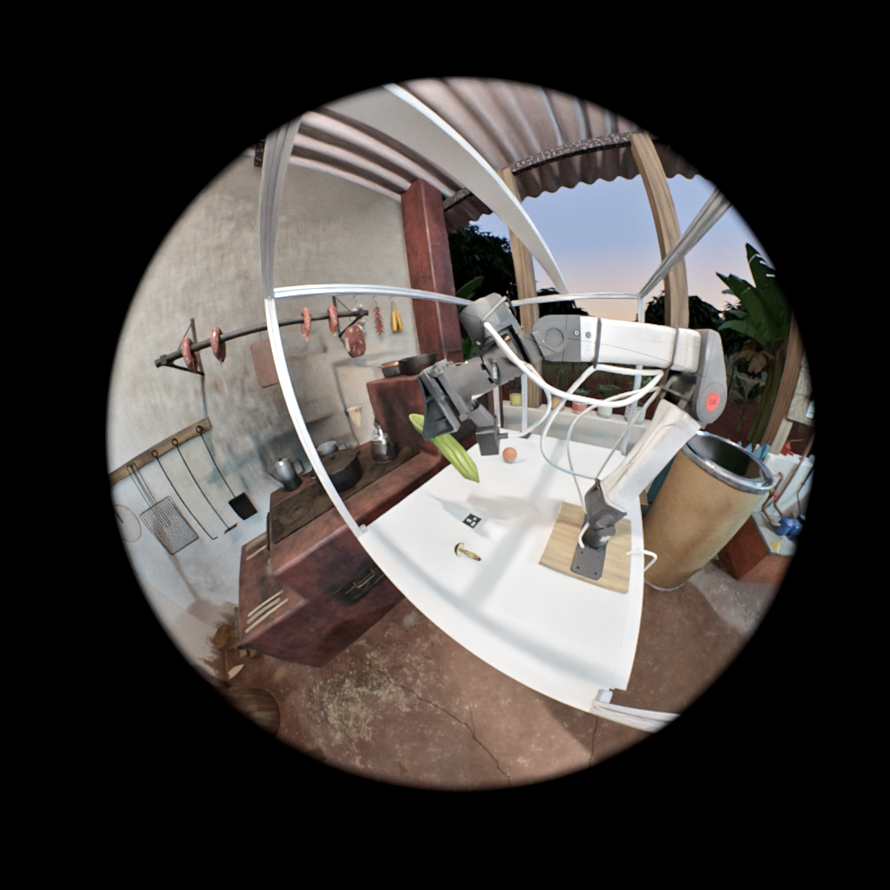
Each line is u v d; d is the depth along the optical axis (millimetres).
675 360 131
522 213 150
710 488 359
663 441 177
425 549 402
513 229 192
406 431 1112
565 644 166
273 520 584
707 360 97
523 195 853
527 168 502
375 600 730
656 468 196
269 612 327
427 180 690
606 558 276
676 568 472
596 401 174
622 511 239
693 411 132
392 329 1283
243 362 568
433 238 970
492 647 190
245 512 615
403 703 325
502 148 388
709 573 401
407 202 834
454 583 316
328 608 511
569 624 196
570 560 301
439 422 295
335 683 344
